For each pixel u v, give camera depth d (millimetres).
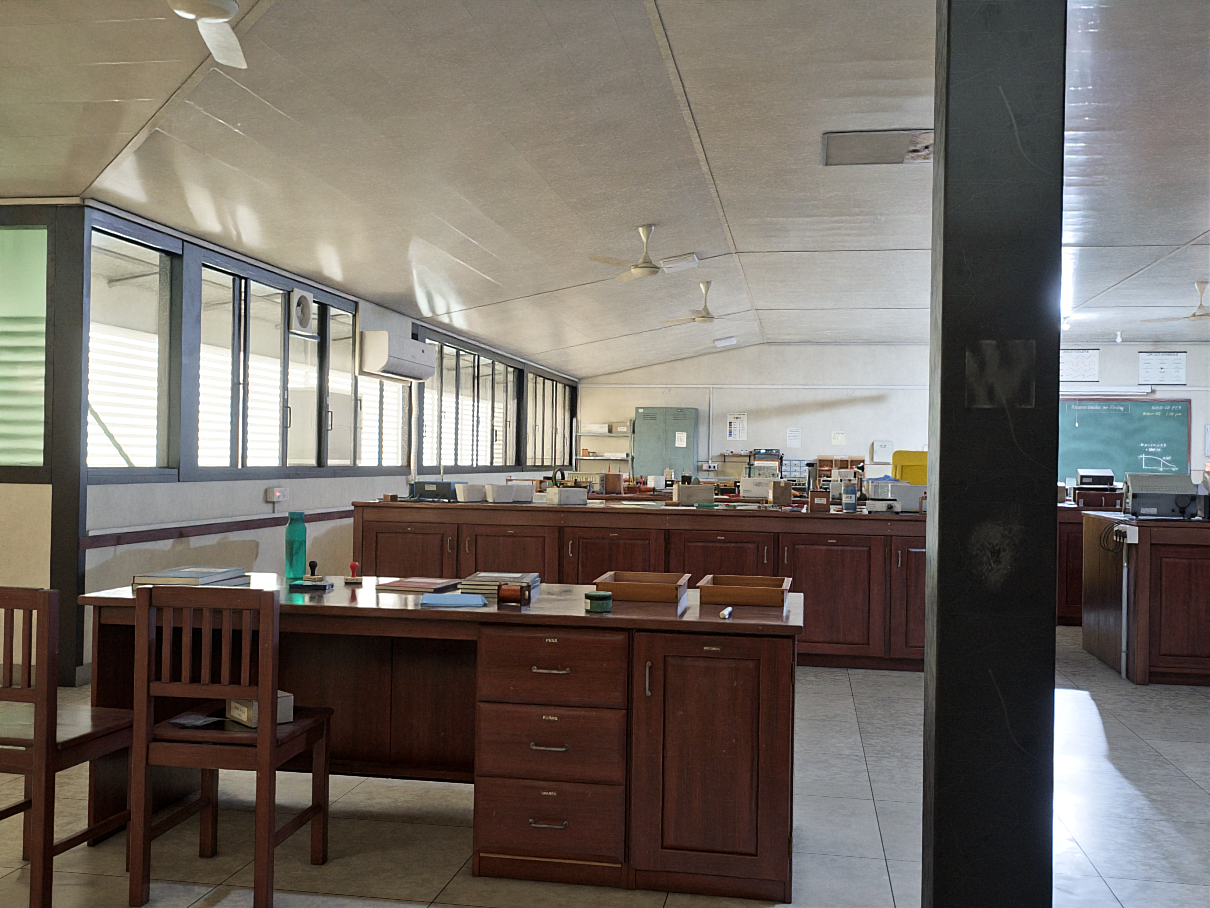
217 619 3301
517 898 3008
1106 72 5242
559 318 11638
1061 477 16356
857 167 6965
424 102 5145
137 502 6101
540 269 9120
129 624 3349
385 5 4149
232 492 7102
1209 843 3569
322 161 5685
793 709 3008
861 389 16870
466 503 6895
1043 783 1953
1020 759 1960
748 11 4594
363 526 6919
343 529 8812
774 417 17087
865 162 6825
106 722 3049
